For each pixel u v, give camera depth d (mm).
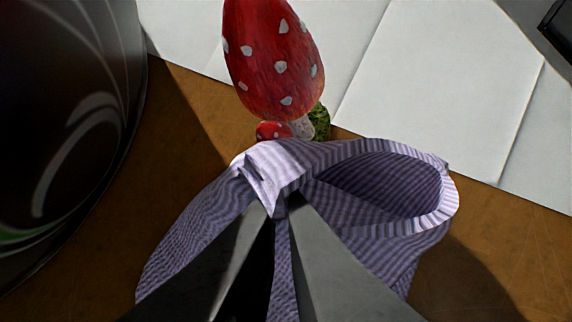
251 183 96
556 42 173
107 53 143
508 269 154
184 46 214
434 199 119
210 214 125
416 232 102
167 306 60
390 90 184
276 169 94
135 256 184
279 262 136
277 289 142
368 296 59
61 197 155
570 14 160
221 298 61
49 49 112
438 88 180
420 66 185
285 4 104
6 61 99
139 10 228
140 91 197
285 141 103
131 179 197
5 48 98
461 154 170
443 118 176
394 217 107
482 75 178
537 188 160
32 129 118
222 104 200
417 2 195
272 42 103
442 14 191
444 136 173
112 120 166
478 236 159
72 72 125
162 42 218
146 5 228
